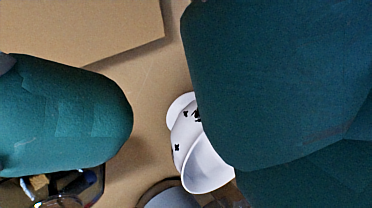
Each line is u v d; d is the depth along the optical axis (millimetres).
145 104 189
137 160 223
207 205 389
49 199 112
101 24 119
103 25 120
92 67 146
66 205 111
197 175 200
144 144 215
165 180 266
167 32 163
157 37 142
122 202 247
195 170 205
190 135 151
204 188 192
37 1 99
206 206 388
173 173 274
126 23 126
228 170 211
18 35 102
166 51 171
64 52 117
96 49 125
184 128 157
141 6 126
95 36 121
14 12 97
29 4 98
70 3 106
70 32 113
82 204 127
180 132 161
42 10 102
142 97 183
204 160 219
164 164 253
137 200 262
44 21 105
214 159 222
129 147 206
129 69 162
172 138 170
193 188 180
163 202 236
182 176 154
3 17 96
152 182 259
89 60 126
